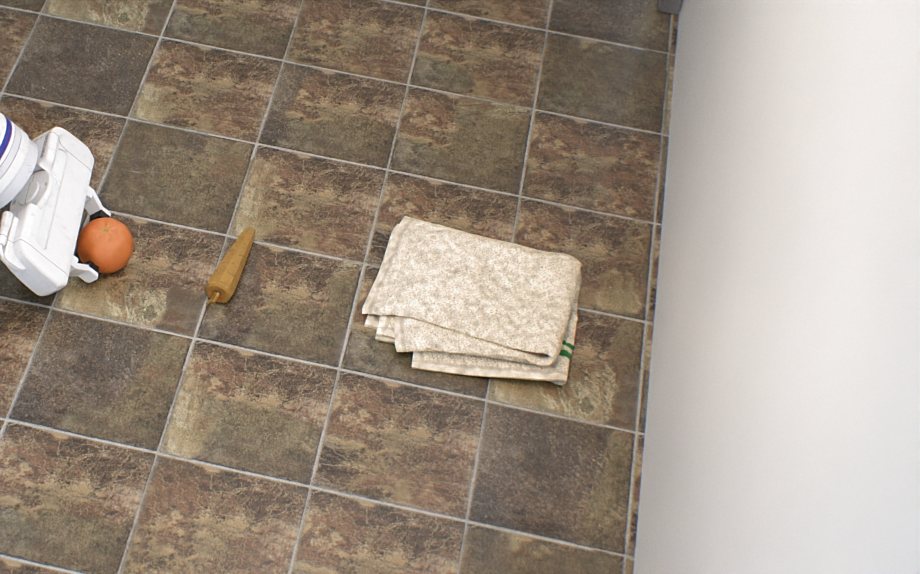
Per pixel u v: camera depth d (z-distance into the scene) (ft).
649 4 8.036
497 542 5.970
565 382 6.431
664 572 5.298
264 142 7.256
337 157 7.220
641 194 7.176
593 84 7.629
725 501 4.575
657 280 6.850
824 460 3.612
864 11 4.101
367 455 6.189
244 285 6.706
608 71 7.694
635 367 6.539
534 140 7.361
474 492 6.107
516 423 6.326
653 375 6.419
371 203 7.049
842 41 4.281
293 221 6.955
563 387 6.453
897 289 3.318
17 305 6.571
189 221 6.921
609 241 6.981
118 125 7.275
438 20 7.867
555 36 7.838
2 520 5.915
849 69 4.136
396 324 6.537
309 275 6.761
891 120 3.630
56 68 7.496
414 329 6.500
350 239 6.905
